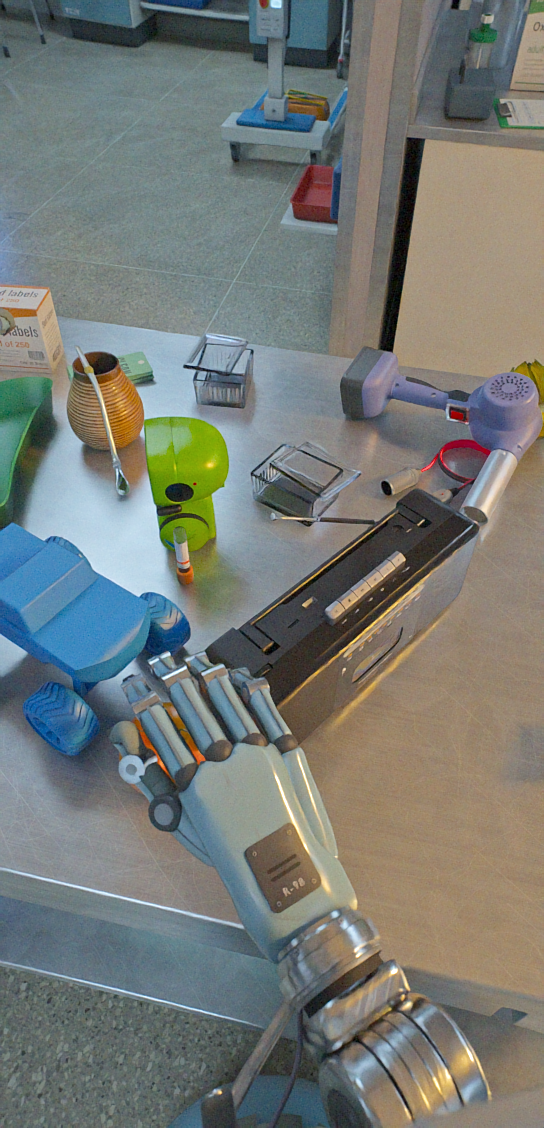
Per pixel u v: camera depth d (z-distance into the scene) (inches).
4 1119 45.59
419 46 68.30
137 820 23.03
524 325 83.63
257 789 16.94
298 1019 15.95
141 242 128.51
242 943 25.30
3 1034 48.06
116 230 131.53
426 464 35.55
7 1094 46.24
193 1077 46.67
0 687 26.20
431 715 25.93
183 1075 46.73
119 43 215.17
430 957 20.61
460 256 79.35
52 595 23.47
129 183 146.66
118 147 160.32
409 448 36.37
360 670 25.22
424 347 88.29
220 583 29.87
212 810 16.58
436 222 77.24
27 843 22.44
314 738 25.16
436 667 27.35
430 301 83.84
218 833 16.51
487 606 29.47
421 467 35.38
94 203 139.39
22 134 163.33
